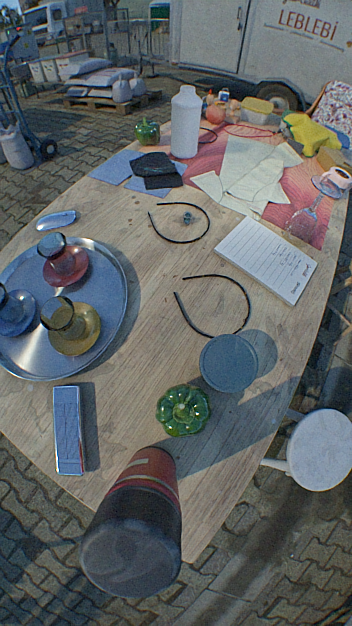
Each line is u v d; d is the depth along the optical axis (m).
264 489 0.935
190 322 0.441
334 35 1.086
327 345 1.230
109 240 0.512
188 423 0.305
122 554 0.098
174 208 0.556
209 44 1.785
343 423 0.653
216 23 1.503
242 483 0.331
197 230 0.529
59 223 0.517
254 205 0.565
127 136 2.030
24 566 0.683
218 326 0.440
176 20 1.615
